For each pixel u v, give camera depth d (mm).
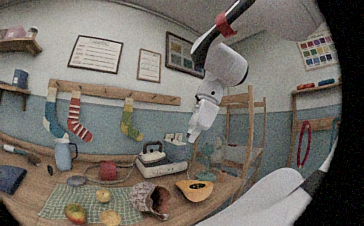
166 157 764
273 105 855
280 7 53
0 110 277
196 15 1081
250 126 559
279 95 786
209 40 212
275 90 841
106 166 507
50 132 503
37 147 450
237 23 139
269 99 915
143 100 891
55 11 574
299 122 480
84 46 722
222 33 177
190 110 1125
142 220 229
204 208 277
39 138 488
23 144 379
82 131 614
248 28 1012
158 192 326
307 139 335
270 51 874
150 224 213
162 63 1037
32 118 479
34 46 442
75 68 688
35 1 406
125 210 272
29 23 430
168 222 223
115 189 402
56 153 410
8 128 318
